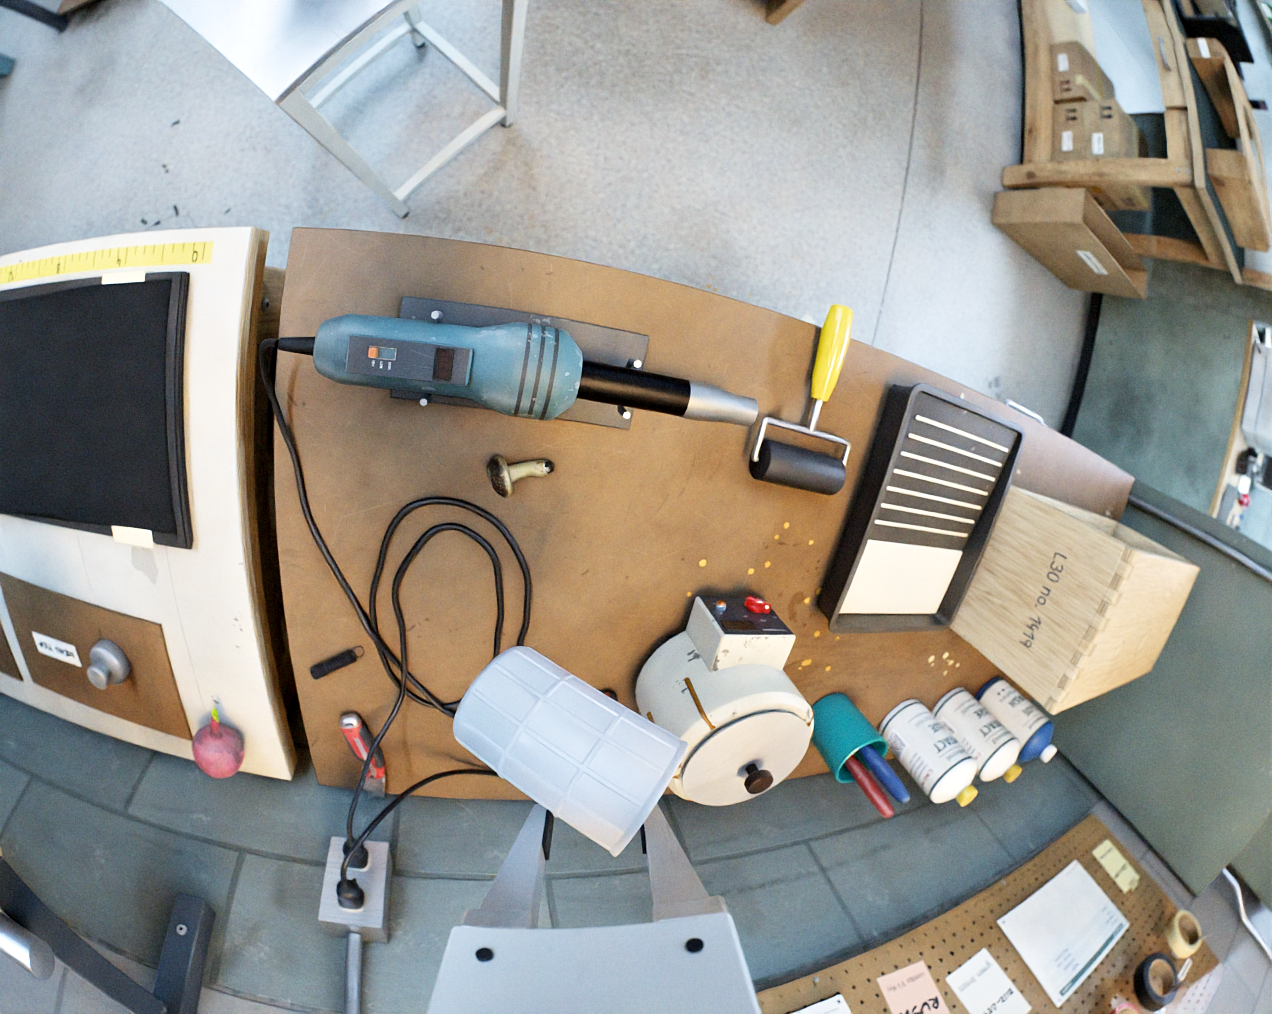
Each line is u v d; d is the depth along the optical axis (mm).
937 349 1527
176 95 697
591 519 499
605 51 970
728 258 1273
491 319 400
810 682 673
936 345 1520
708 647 502
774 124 1132
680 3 929
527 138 1040
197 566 418
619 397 383
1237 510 1716
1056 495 674
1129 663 539
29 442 293
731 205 1214
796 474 483
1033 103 1063
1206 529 584
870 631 589
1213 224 607
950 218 1340
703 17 958
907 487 540
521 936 134
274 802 525
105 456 334
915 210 1309
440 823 590
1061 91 977
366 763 474
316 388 391
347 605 475
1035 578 543
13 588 340
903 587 614
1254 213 429
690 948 124
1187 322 1100
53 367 280
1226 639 501
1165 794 548
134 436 339
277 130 861
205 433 375
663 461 492
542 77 975
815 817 713
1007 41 1044
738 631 489
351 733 516
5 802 254
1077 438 1743
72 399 301
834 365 459
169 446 355
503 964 121
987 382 1633
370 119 923
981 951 421
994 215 1350
